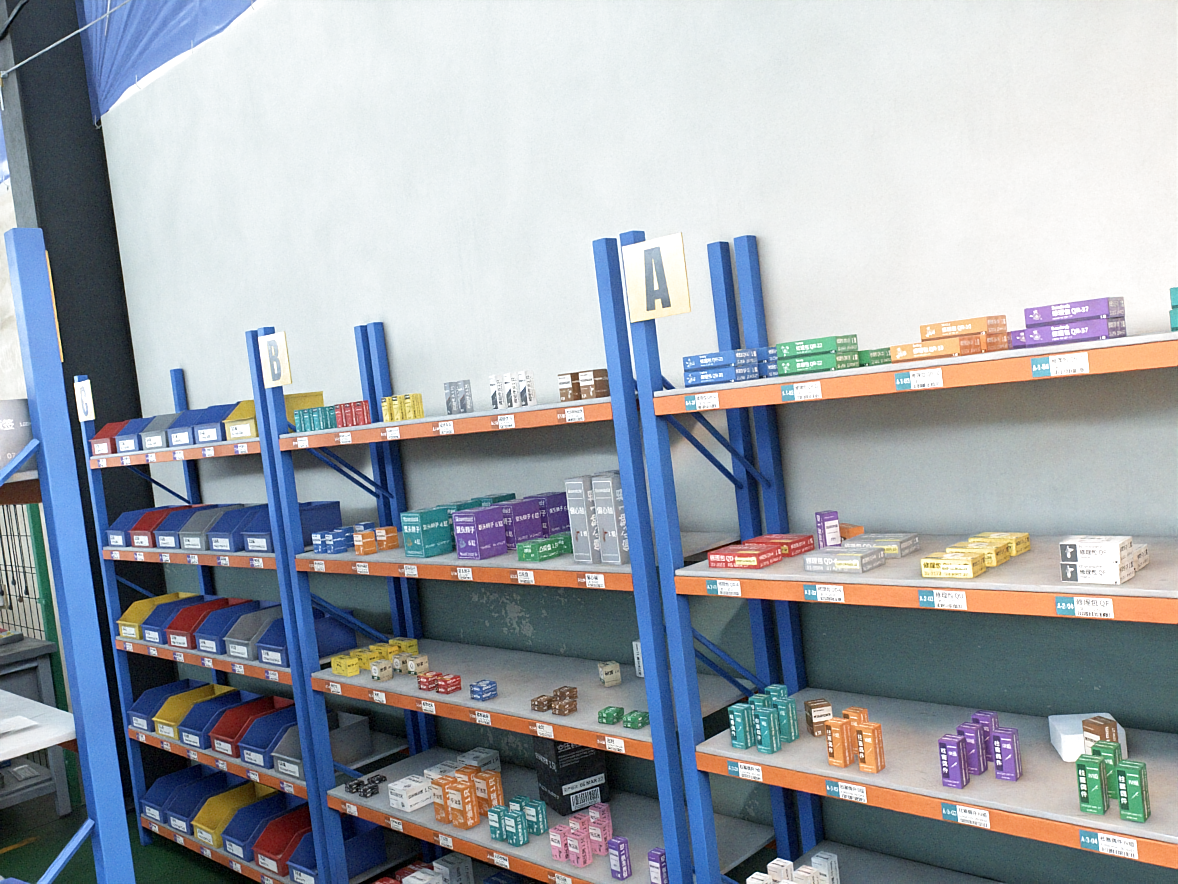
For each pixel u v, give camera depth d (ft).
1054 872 7.182
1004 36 6.773
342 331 12.373
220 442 11.638
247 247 13.659
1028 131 6.738
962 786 6.068
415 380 11.506
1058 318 5.387
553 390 10.028
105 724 4.942
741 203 8.311
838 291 7.809
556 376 9.978
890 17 7.287
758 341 8.159
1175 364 4.951
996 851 7.456
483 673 10.003
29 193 15.612
